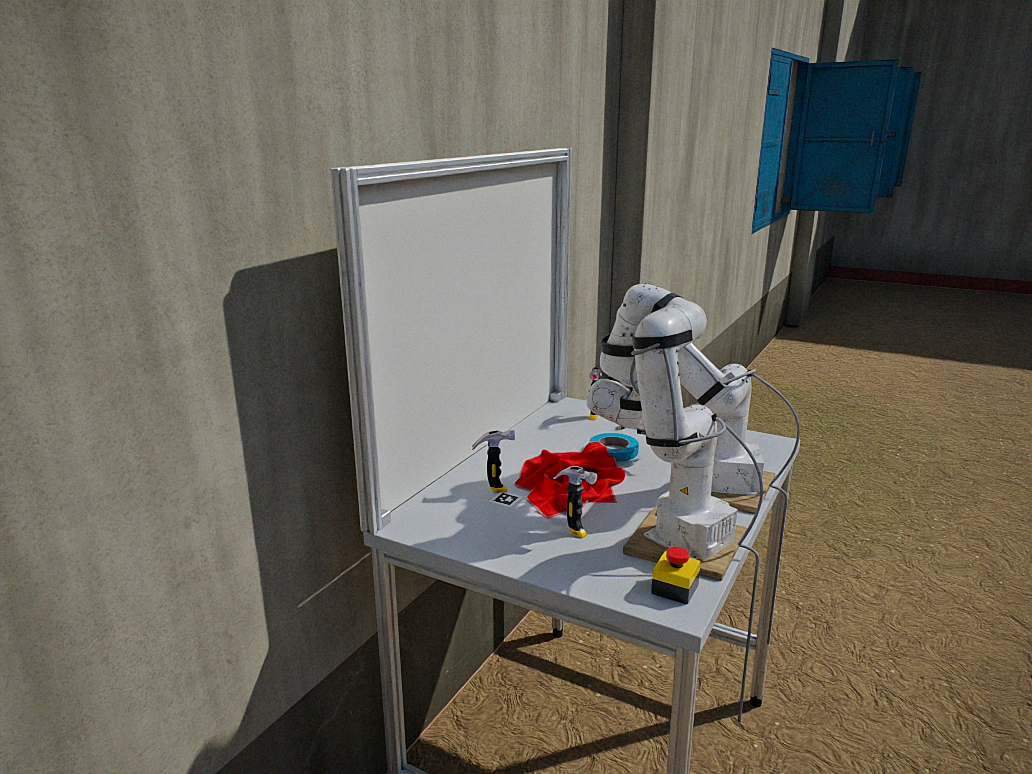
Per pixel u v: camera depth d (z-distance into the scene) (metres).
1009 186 7.289
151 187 1.196
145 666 1.337
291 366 1.517
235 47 1.287
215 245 1.315
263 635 1.577
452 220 1.709
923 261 7.815
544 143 2.269
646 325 1.329
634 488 1.783
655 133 2.733
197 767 1.483
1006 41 6.989
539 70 2.173
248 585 1.516
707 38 3.411
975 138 7.305
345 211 1.368
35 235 1.060
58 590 1.175
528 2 2.063
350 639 1.839
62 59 1.055
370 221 1.465
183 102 1.220
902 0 7.265
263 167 1.377
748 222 4.678
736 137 4.110
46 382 1.105
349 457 1.721
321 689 1.775
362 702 1.928
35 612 1.150
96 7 1.083
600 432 2.097
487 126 1.988
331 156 1.519
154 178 1.198
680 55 2.820
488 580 1.473
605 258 2.821
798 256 6.222
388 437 1.630
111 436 1.206
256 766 1.628
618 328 1.473
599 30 2.463
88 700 1.253
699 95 3.449
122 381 1.207
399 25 1.631
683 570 1.368
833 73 5.345
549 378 2.301
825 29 5.665
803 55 5.223
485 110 1.968
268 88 1.359
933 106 7.389
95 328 1.155
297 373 1.535
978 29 7.059
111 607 1.259
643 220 2.777
